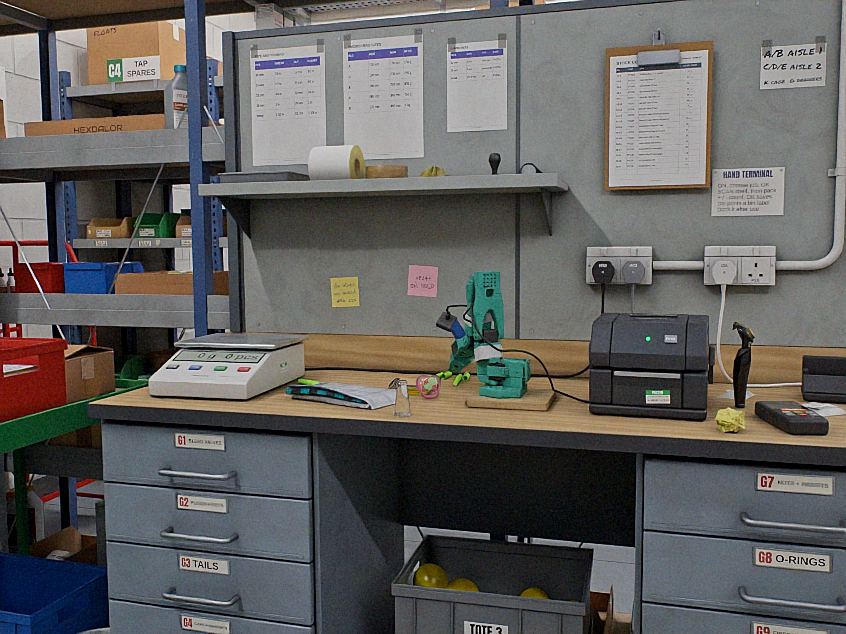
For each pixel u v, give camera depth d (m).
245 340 1.872
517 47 1.928
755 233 1.814
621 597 2.813
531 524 2.003
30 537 2.959
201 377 1.717
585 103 1.895
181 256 5.174
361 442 1.817
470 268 2.007
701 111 1.803
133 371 4.278
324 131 2.085
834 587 1.323
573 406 1.614
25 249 3.910
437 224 2.021
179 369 1.761
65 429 1.935
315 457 1.591
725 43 1.799
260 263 2.170
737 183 1.814
